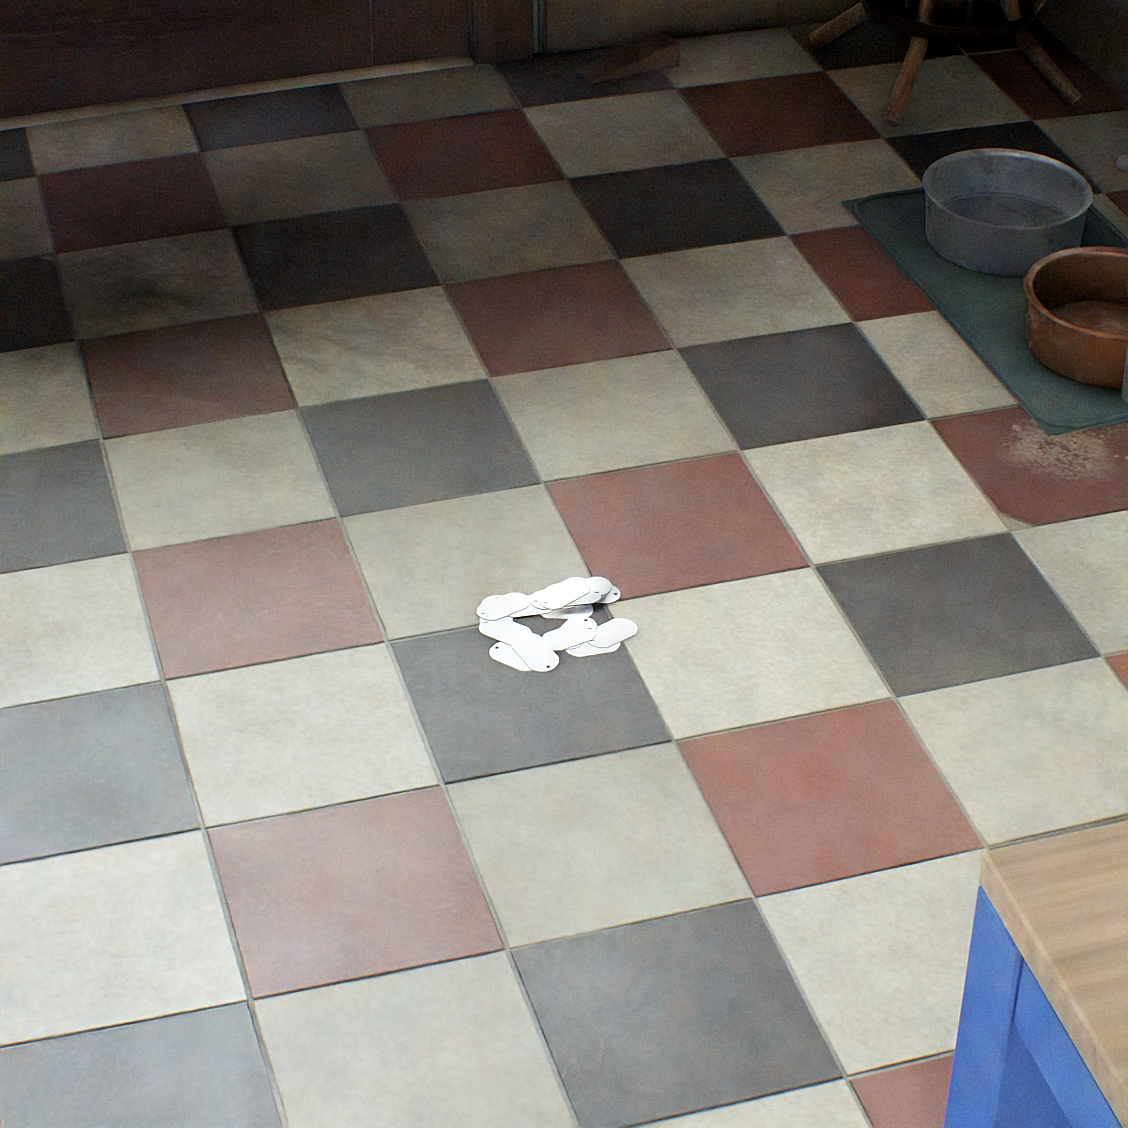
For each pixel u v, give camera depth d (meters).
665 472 2.459
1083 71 3.220
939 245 2.798
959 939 1.937
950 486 2.441
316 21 3.131
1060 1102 0.878
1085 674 2.204
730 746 2.126
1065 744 2.127
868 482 2.446
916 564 2.337
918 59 3.063
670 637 2.247
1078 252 2.681
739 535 2.373
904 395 2.574
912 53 3.064
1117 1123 0.830
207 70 3.125
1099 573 2.326
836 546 2.360
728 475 2.455
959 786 2.083
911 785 2.085
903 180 2.961
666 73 3.198
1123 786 2.082
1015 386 2.584
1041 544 2.364
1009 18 3.091
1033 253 2.751
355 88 3.161
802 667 2.212
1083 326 2.668
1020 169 2.880
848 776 2.094
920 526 2.387
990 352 2.638
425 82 3.175
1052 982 0.865
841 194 2.931
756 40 3.283
